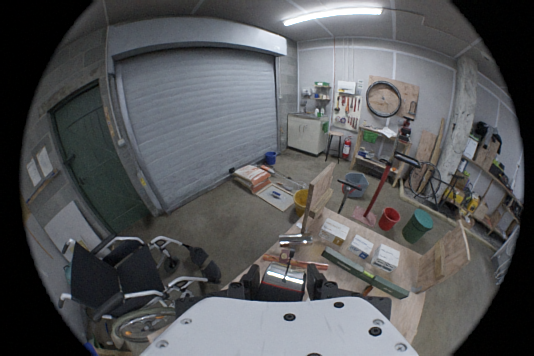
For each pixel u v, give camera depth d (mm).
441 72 665
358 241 456
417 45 724
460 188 924
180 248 1236
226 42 1128
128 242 610
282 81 2442
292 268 127
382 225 1307
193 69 1236
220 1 662
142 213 1518
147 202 1430
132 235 1248
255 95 2102
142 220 1501
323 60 2113
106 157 920
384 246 397
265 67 1993
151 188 1437
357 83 1948
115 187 1107
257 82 2014
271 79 2197
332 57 1959
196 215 1669
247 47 1400
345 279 375
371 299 55
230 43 1175
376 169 2454
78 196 572
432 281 179
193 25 748
